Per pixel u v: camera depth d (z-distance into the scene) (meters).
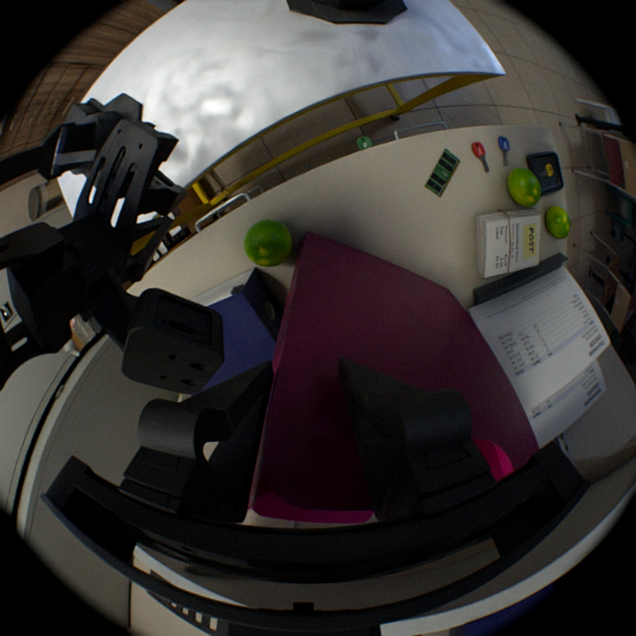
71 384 0.521
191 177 0.316
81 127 0.134
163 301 0.094
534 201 0.205
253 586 0.144
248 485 0.074
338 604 0.096
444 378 0.151
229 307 0.307
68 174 0.251
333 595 0.129
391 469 0.073
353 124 0.739
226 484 0.069
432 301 0.271
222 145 0.288
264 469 0.076
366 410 0.077
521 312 0.308
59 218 0.751
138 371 0.092
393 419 0.054
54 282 0.050
